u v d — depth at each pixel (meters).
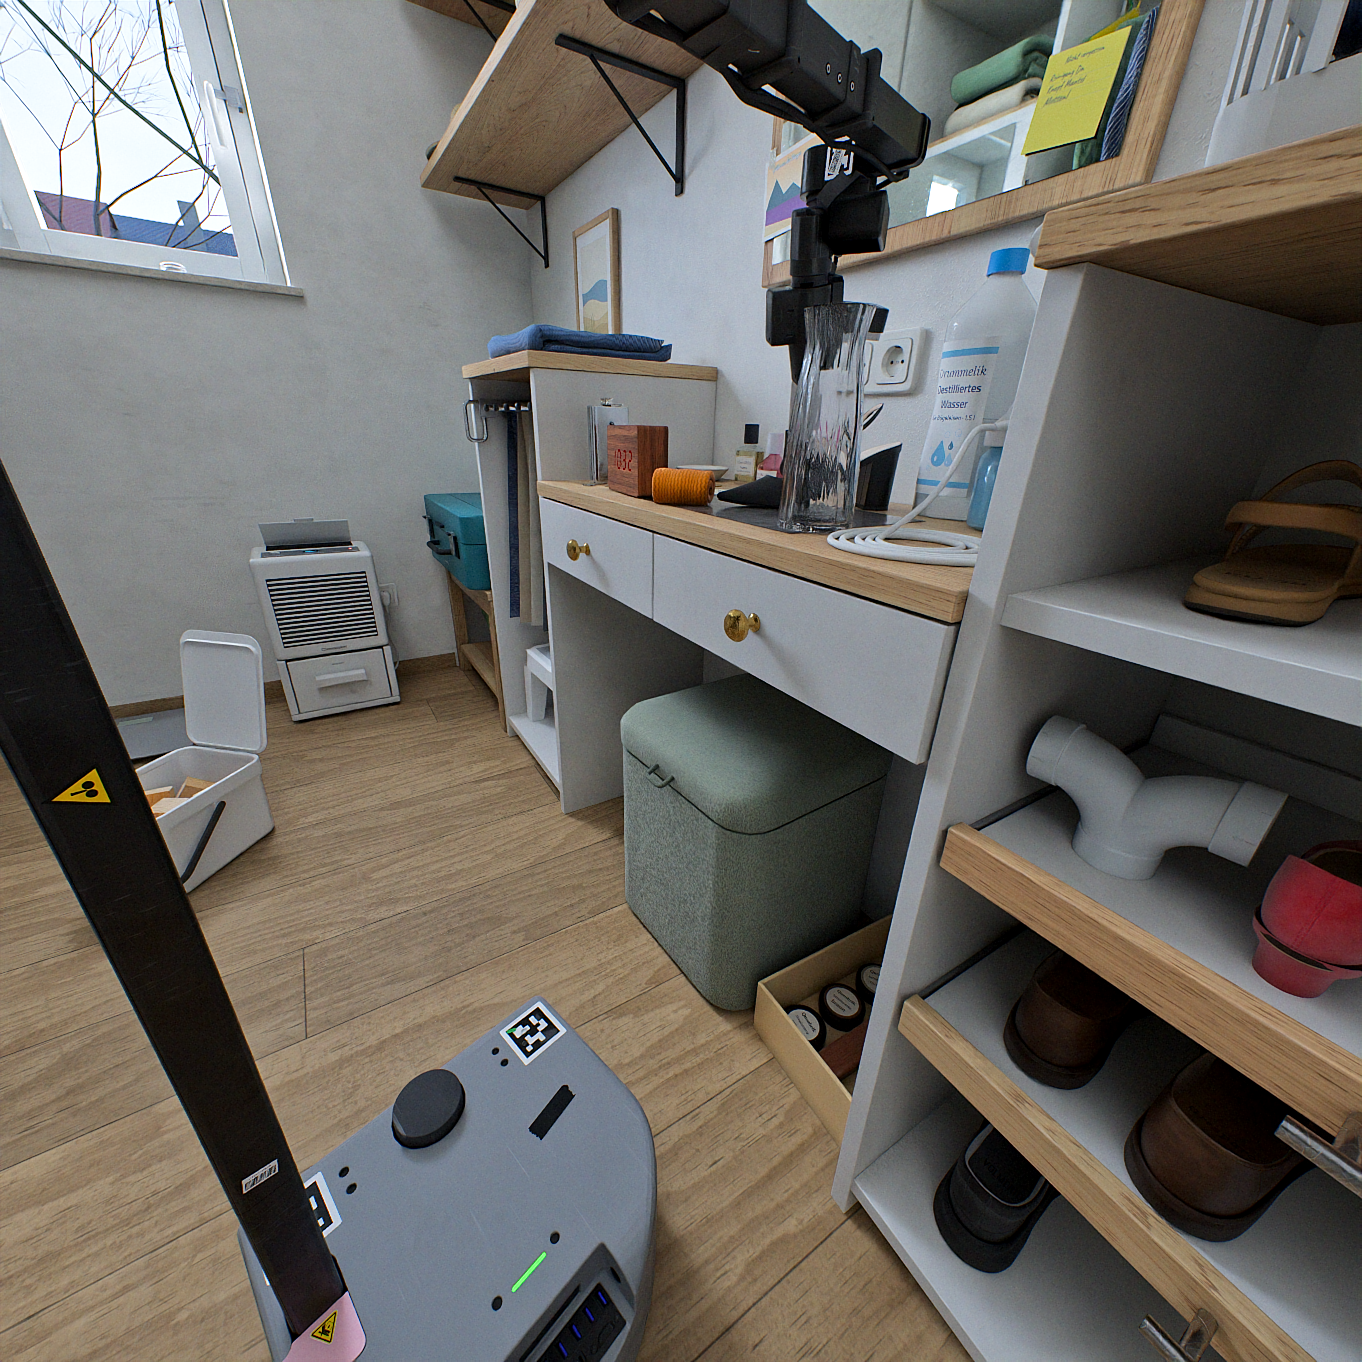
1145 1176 0.430
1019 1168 0.671
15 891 1.151
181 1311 0.625
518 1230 0.559
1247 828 0.385
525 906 1.136
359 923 1.090
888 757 0.905
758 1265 0.664
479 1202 0.578
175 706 1.815
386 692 1.882
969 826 0.471
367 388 1.783
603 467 1.053
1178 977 0.353
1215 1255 0.409
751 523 0.664
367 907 1.126
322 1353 0.486
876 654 0.485
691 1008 0.946
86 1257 0.664
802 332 0.668
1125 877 0.452
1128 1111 0.491
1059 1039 0.486
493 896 1.158
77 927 1.073
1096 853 0.460
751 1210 0.709
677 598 0.740
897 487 0.893
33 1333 0.612
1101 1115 0.487
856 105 0.492
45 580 0.260
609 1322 0.542
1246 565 0.427
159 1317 0.622
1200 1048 0.540
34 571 0.256
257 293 1.587
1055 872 0.457
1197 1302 0.383
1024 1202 0.594
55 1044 0.879
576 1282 0.539
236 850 1.234
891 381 0.854
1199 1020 0.348
